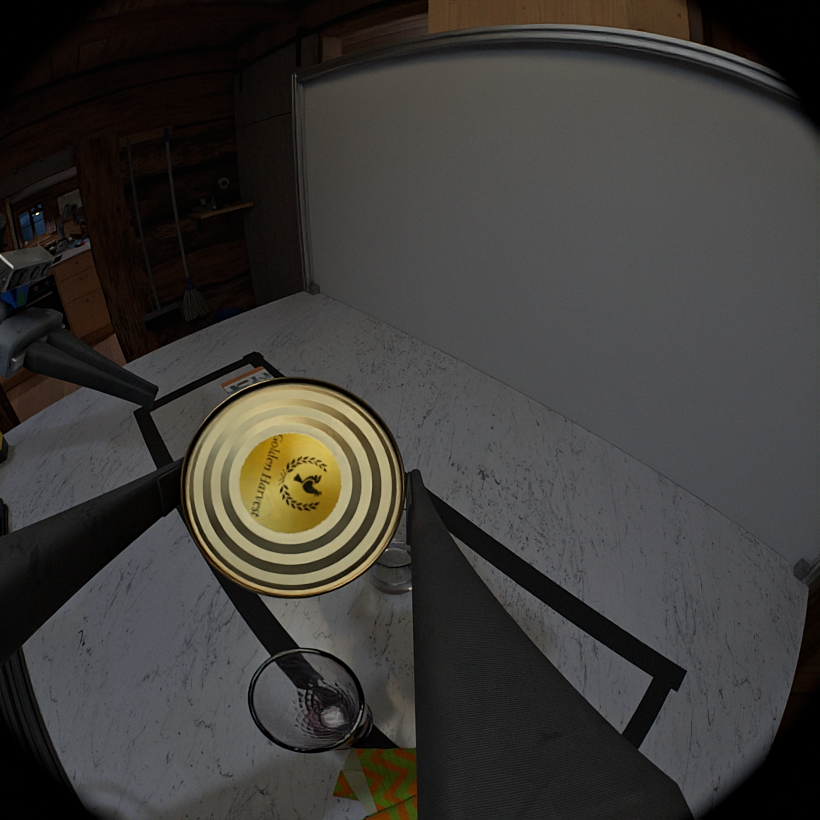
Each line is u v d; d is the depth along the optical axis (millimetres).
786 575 379
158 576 440
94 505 78
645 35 244
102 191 1529
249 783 243
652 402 564
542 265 616
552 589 448
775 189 254
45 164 1121
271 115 1586
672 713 276
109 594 400
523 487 589
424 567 73
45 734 188
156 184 1770
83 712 249
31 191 2430
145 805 177
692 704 276
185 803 199
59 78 836
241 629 399
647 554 474
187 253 2193
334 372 834
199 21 884
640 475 599
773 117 193
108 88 1144
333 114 774
